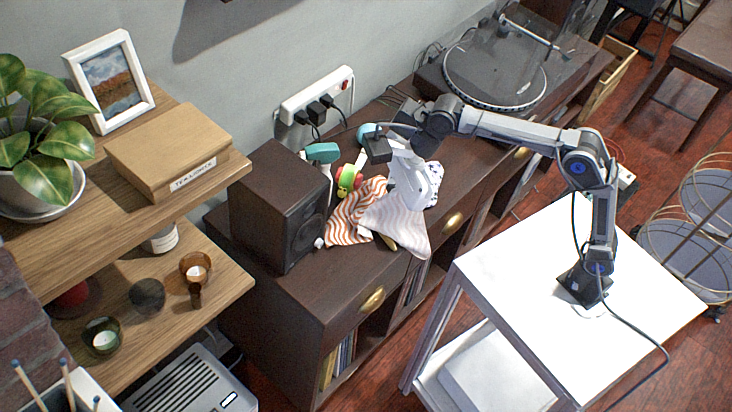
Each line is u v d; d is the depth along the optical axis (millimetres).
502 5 2195
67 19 906
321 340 1349
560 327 1354
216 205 1504
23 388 706
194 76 1172
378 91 1825
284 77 1402
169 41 1074
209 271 1250
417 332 2174
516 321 1347
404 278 1625
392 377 2057
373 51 1655
